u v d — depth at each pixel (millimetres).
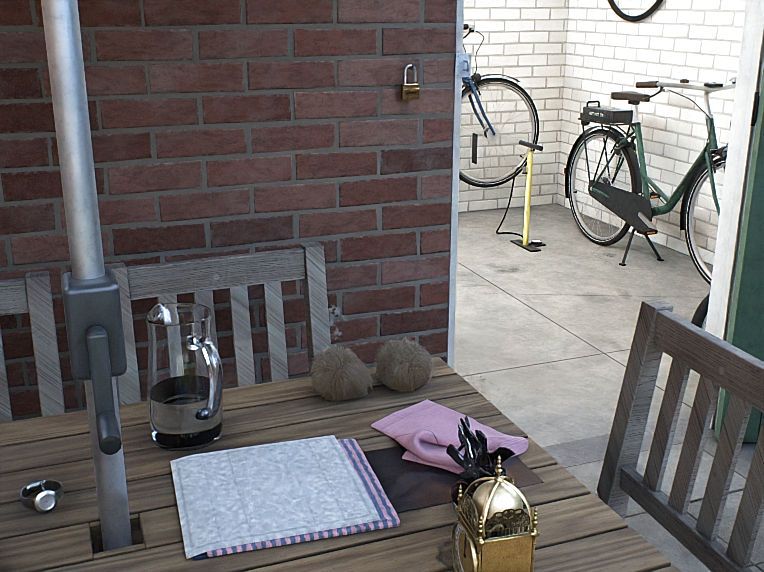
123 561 1104
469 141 5928
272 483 1261
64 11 940
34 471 1313
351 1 2104
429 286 2409
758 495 1354
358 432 1432
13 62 1882
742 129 2746
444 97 2264
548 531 1167
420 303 2415
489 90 5873
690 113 4909
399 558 1110
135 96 1993
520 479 1291
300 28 2082
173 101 2024
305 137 2163
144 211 2074
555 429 3021
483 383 3380
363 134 2212
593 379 3417
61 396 1810
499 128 5981
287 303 2273
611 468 1690
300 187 2193
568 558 1111
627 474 1658
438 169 2319
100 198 2031
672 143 5077
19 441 1401
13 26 1864
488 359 3604
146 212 2077
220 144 2092
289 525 1161
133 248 2089
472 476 1234
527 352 3676
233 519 1174
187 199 2101
